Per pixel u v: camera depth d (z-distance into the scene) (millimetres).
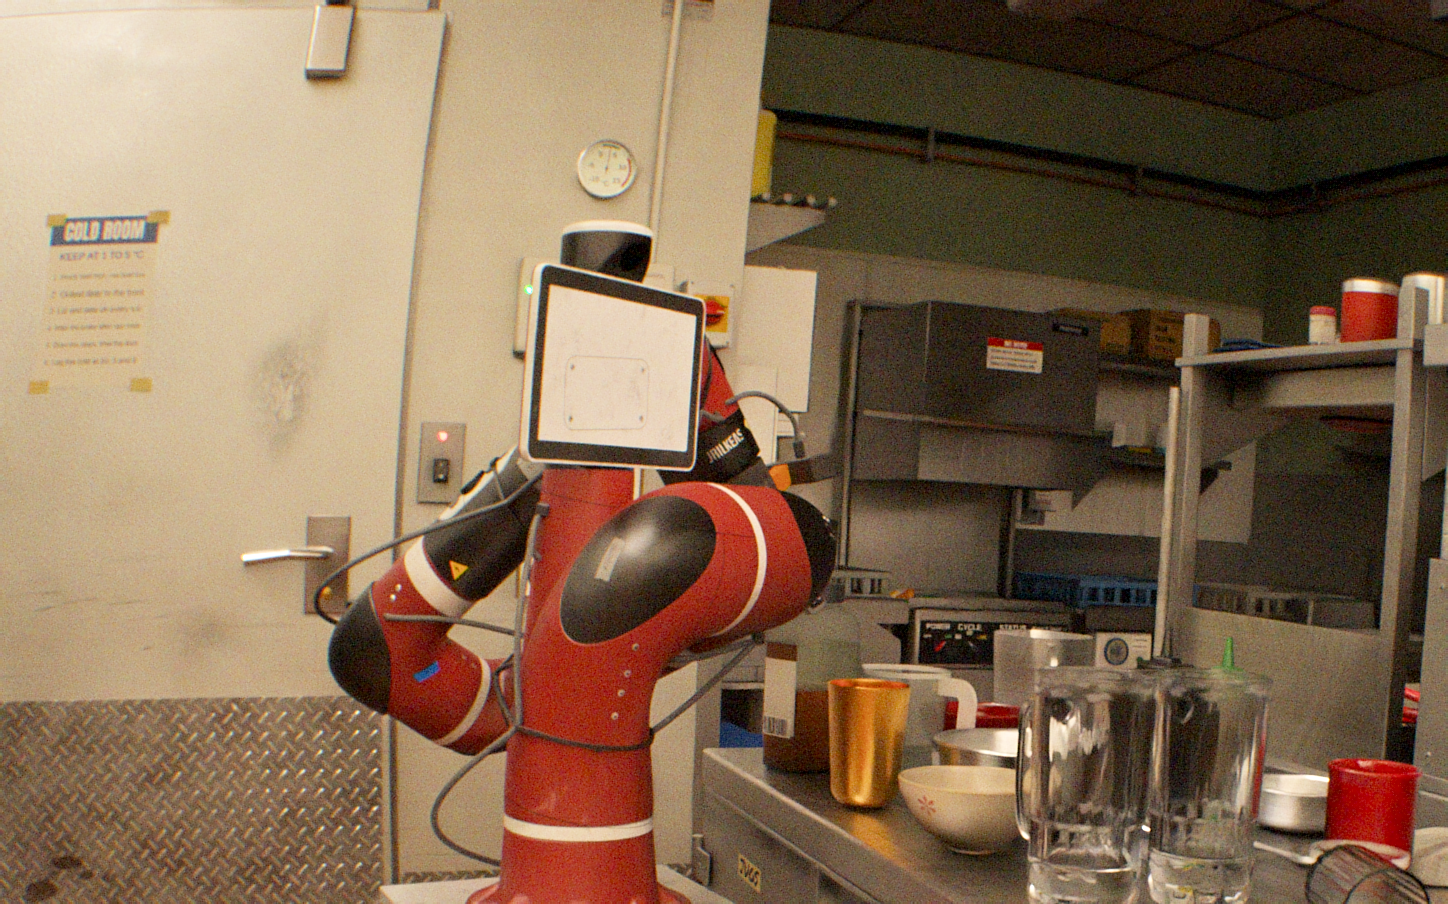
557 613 1228
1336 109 5738
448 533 1396
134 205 2119
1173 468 1959
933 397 4895
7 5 1927
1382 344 1599
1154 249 5978
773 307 2939
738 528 1276
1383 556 5592
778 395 2840
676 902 1365
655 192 2569
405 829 2573
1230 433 2011
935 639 5051
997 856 1294
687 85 2573
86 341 2125
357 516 2416
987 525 5763
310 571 2385
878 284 5484
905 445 5005
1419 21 4595
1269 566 6229
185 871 2357
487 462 2539
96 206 2084
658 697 2756
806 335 2980
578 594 1217
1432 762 1509
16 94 1958
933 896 1180
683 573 1232
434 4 2325
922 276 5556
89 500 2180
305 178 2258
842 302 5434
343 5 2194
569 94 2477
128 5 2049
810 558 1382
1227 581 6349
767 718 1645
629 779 1291
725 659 2856
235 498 2307
